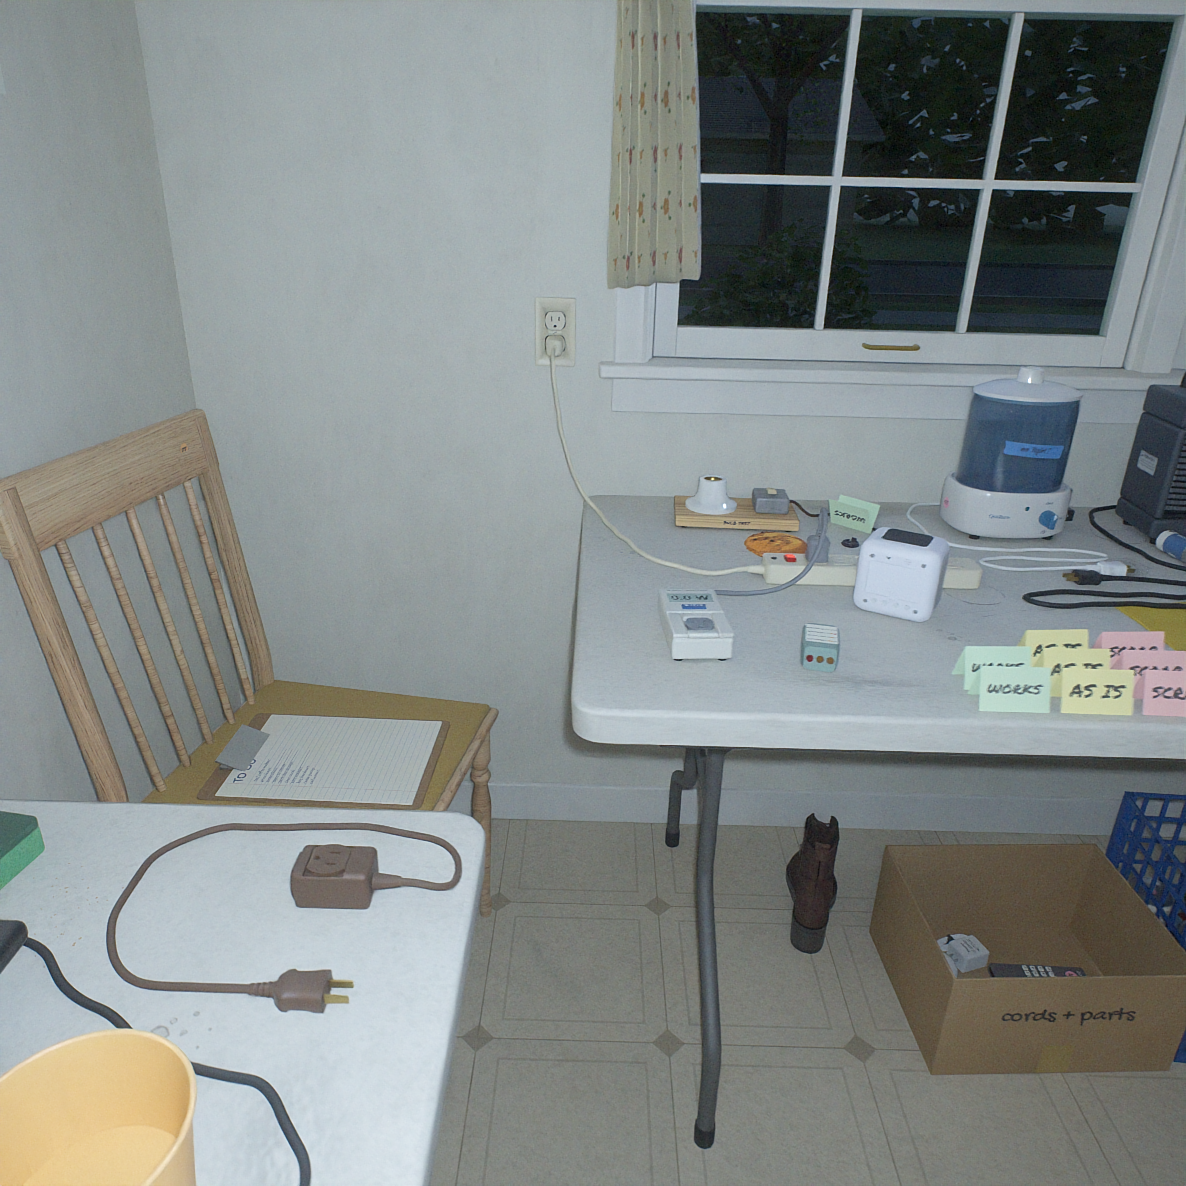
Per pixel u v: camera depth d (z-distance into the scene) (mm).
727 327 1605
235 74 1408
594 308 1540
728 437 1625
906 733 960
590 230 1490
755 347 1608
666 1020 1489
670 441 1630
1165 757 968
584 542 1418
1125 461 1631
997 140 1475
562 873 1806
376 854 699
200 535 1412
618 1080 1386
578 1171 1256
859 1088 1383
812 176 1502
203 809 792
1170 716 970
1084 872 1636
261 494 1683
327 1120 530
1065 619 1192
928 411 1587
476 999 1520
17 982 617
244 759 1350
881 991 1553
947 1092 1379
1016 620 1185
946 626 1164
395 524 1702
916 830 1952
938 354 1608
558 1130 1311
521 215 1483
